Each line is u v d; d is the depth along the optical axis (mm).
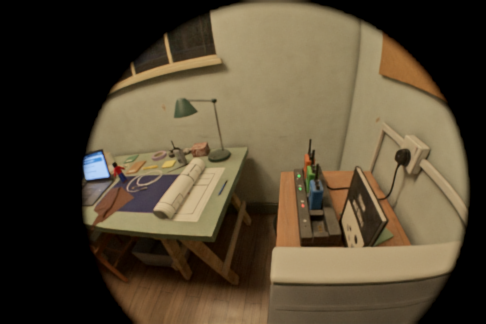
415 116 459
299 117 1090
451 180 339
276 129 1155
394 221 528
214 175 967
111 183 980
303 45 819
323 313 204
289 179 735
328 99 1001
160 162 1145
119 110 1087
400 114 535
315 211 516
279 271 240
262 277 1249
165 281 1241
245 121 1131
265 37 804
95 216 765
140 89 993
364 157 862
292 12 709
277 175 1418
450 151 336
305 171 630
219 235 1563
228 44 831
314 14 706
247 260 1360
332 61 860
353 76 900
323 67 885
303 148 1237
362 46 757
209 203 791
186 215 741
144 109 1090
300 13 710
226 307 1096
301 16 721
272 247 1436
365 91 798
